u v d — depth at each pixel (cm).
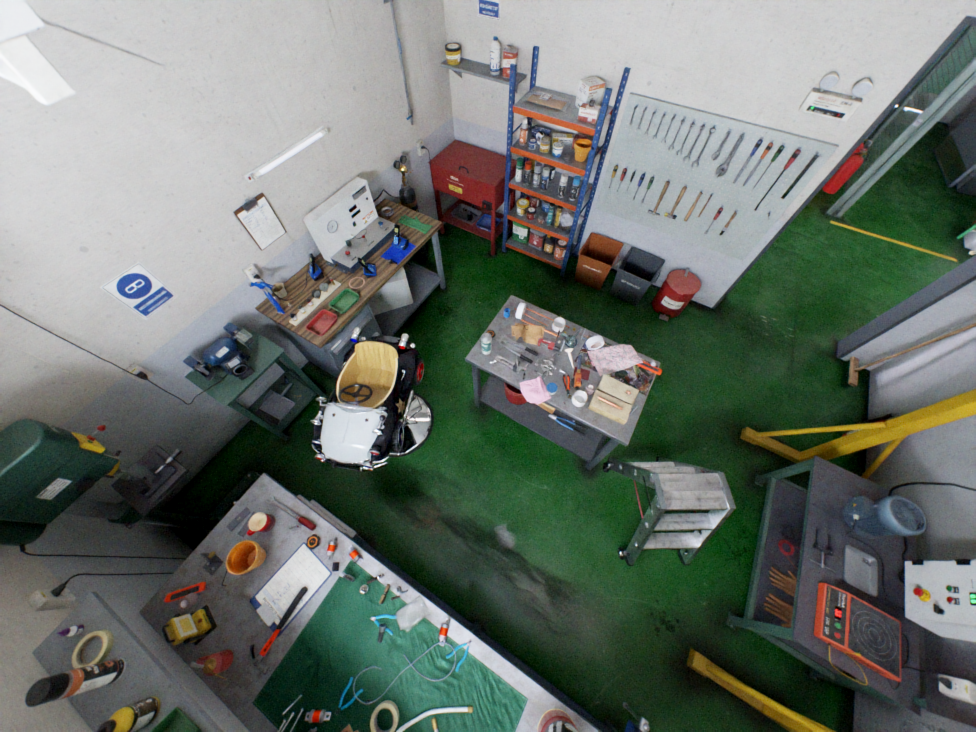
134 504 186.3
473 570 249.2
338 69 236.9
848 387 322.3
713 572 248.5
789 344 346.2
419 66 294.9
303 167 246.2
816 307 369.8
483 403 314.4
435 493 275.6
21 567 149.3
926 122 352.1
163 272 201.5
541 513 268.2
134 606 169.9
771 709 202.8
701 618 235.1
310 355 304.6
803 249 414.1
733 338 349.9
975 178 453.1
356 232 290.4
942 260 404.8
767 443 289.1
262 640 162.1
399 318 340.6
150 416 231.2
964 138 474.1
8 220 145.8
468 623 219.5
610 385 221.4
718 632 231.3
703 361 336.4
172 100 172.7
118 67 153.1
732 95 238.3
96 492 223.1
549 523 264.6
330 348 265.1
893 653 172.5
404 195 328.5
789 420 306.1
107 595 165.4
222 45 179.8
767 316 363.8
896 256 408.1
